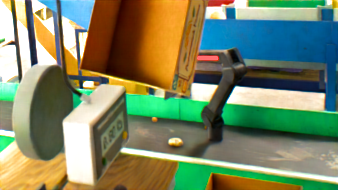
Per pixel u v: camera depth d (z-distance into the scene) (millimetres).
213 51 2190
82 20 3544
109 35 1771
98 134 1161
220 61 2152
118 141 1277
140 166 1286
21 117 1214
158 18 1727
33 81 1242
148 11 1751
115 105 1257
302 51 2949
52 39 5450
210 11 3491
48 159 1281
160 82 1672
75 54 6489
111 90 1305
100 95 1279
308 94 4637
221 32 3134
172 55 1672
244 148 2173
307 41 2927
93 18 1660
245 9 3386
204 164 2040
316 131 2243
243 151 2150
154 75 1687
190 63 1591
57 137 1320
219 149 2184
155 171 1256
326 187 1849
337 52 2869
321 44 2897
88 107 1212
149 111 2580
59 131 1330
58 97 1324
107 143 1208
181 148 2223
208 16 3504
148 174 1246
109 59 1782
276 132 2286
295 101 4516
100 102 1235
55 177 1272
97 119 1160
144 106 2587
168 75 1664
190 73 1601
